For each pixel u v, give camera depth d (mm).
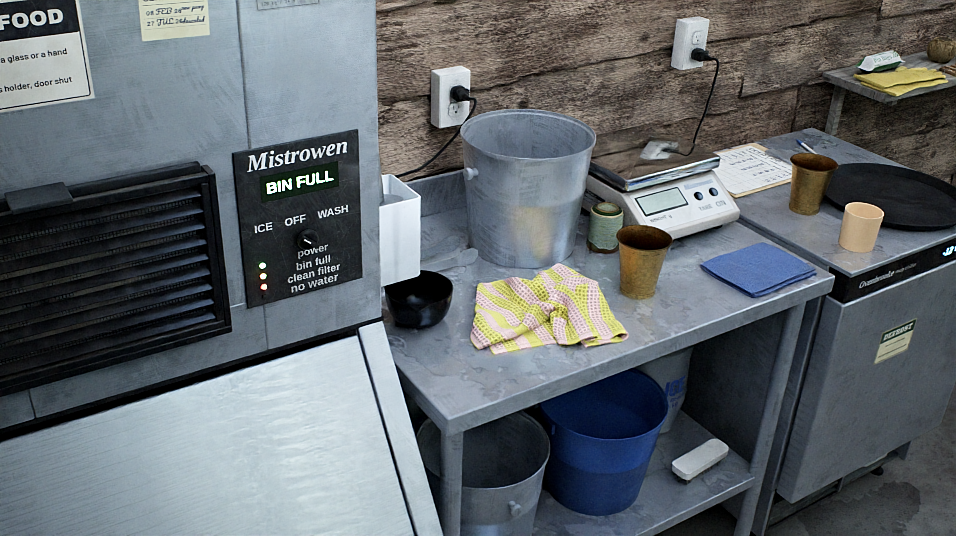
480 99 2130
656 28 2312
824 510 2577
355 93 1352
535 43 2137
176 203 1278
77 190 1180
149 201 1226
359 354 1540
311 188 1376
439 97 2005
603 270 1930
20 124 1125
